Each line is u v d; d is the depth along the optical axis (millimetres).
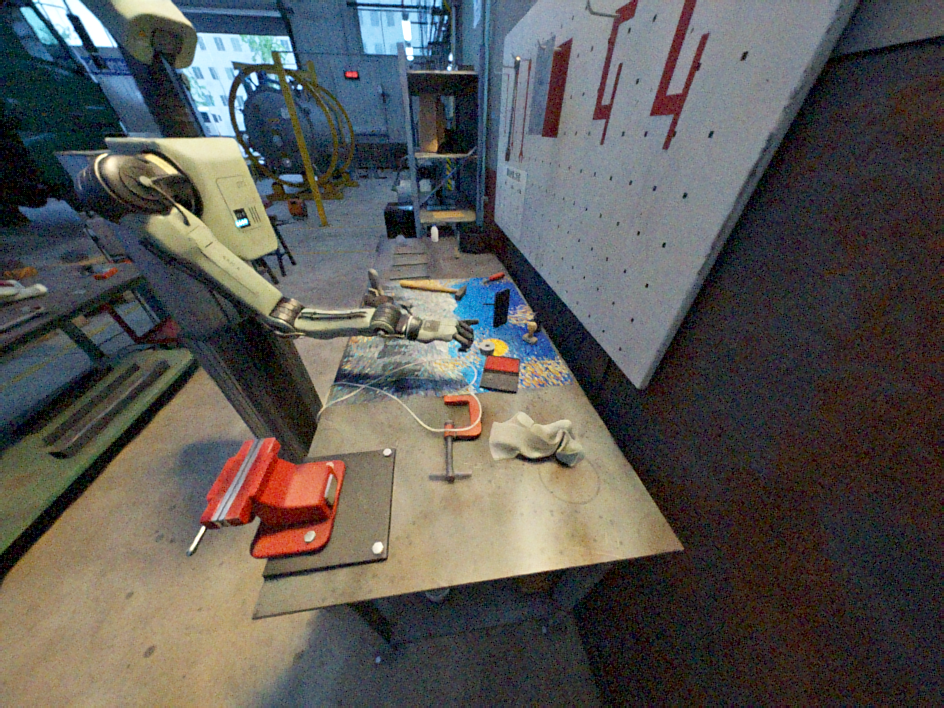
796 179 341
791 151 343
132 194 505
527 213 1175
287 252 3778
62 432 1502
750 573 430
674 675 602
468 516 550
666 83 478
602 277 697
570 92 776
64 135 4794
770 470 392
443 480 607
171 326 2393
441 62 4501
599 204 686
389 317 690
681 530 550
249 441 521
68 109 4892
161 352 2065
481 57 1636
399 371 882
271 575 470
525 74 1081
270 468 490
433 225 1871
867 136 286
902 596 288
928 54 250
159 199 535
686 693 574
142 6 471
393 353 954
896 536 288
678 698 597
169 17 501
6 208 5519
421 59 12051
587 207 737
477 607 957
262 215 737
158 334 2299
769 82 341
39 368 2223
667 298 510
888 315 281
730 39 379
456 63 2943
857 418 307
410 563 490
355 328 710
